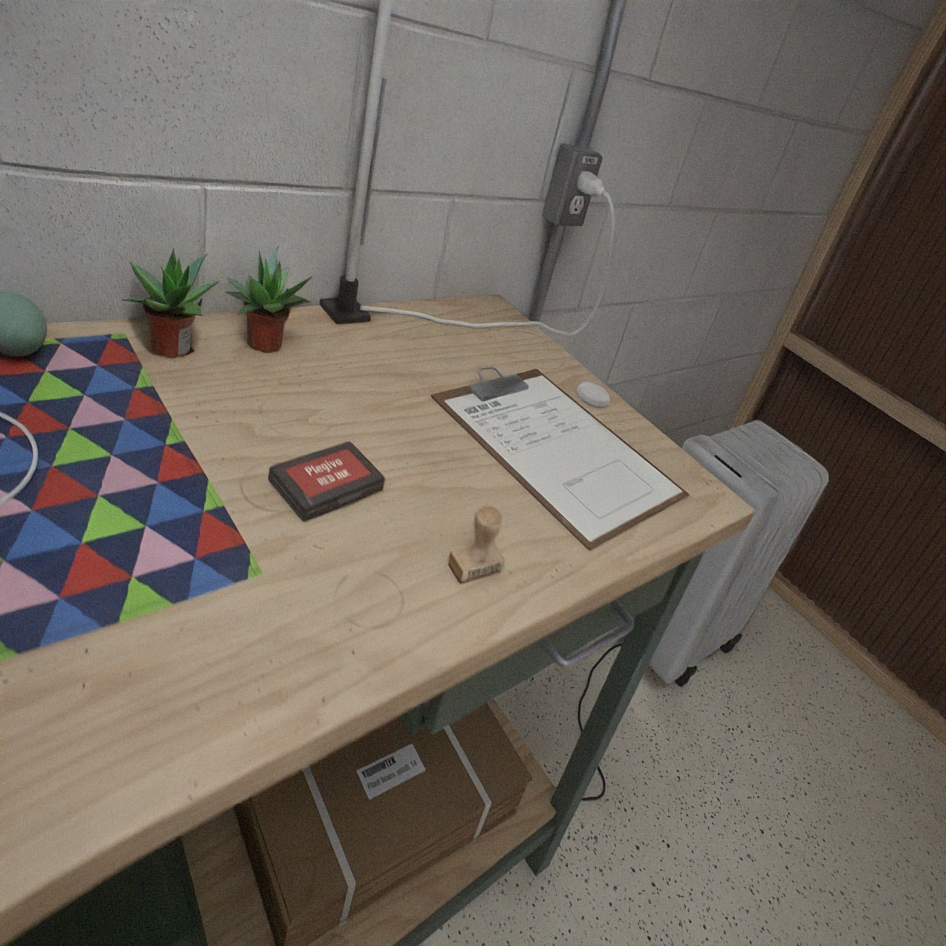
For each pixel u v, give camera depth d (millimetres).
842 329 2147
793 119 1630
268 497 697
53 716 478
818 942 1462
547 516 804
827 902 1533
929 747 1987
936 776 1911
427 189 1070
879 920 1544
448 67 986
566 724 1686
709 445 1603
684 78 1315
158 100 779
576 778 1241
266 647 564
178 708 505
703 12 1256
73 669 506
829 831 1671
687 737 1762
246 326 938
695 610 1657
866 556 2199
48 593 546
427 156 1040
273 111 863
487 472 837
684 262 1651
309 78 870
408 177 1037
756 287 1959
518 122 1116
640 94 1261
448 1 935
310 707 535
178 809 456
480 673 726
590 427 985
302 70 860
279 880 986
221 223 894
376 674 574
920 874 1665
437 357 1026
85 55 722
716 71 1364
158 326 809
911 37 1777
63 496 624
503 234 1223
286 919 959
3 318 713
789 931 1458
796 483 1607
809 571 2353
